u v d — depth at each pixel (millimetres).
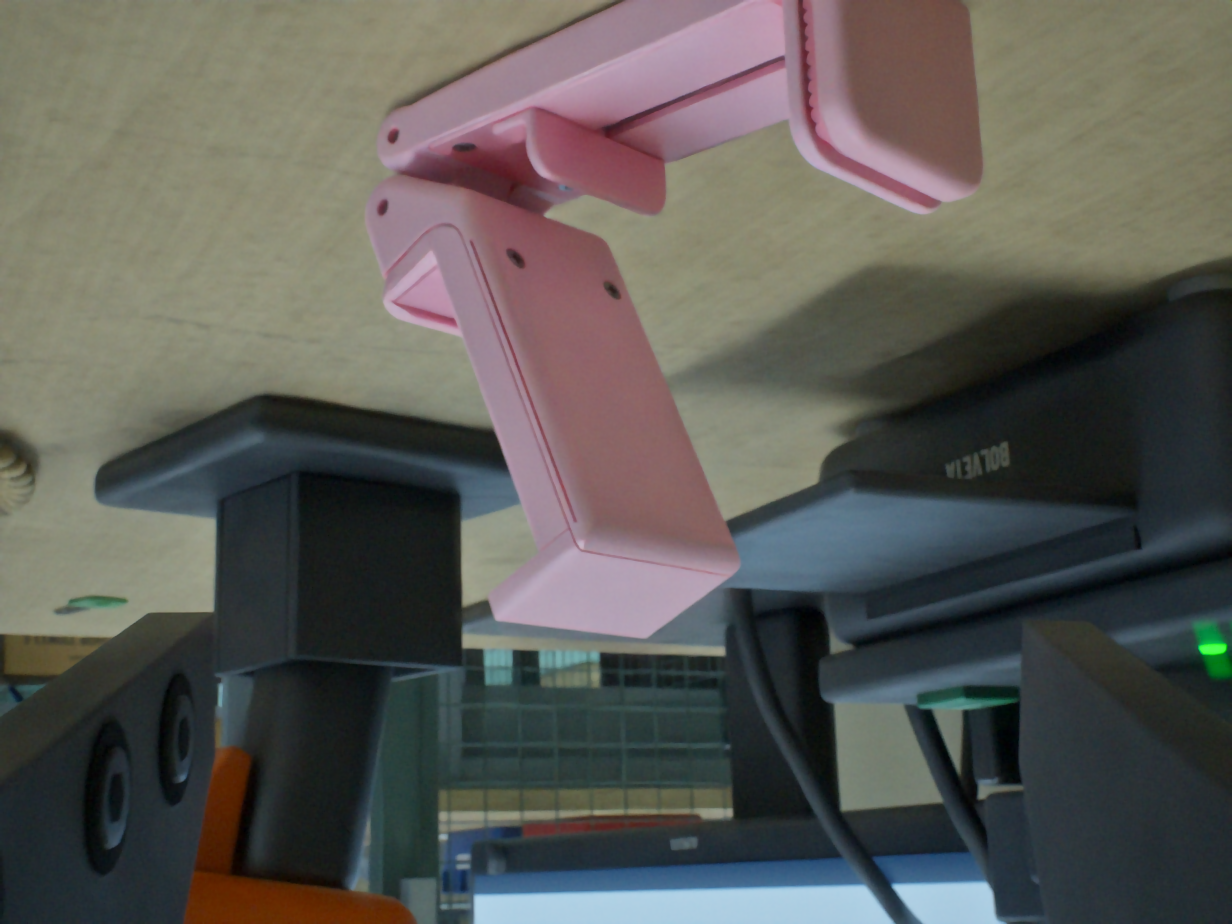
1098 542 430
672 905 807
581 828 2928
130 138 330
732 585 501
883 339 467
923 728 586
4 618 876
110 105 316
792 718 822
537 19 290
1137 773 95
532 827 3119
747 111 300
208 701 121
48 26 287
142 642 112
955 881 651
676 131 307
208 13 284
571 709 2909
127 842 101
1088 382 439
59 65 301
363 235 382
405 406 517
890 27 261
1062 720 111
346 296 421
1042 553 449
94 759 94
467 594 846
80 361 465
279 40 294
